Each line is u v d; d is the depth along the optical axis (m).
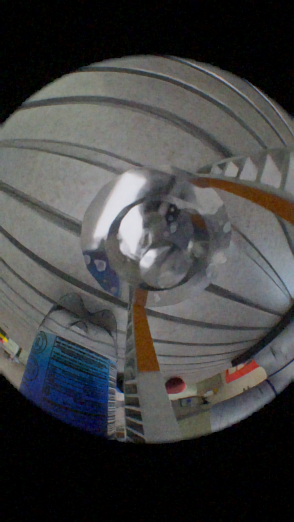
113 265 0.072
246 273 0.104
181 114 0.052
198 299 0.111
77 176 0.068
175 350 0.156
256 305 0.149
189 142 0.062
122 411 0.737
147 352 0.056
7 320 0.166
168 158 0.067
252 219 0.083
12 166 0.050
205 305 0.116
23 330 0.167
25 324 0.147
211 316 0.125
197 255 0.077
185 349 0.158
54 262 0.091
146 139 0.061
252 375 0.822
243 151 0.061
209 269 0.074
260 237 0.089
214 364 0.242
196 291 0.080
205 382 1.204
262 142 0.055
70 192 0.071
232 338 0.165
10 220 0.072
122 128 0.057
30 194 0.067
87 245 0.065
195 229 0.077
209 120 0.052
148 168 0.052
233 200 0.077
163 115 0.058
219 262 0.072
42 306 0.115
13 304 0.122
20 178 0.058
